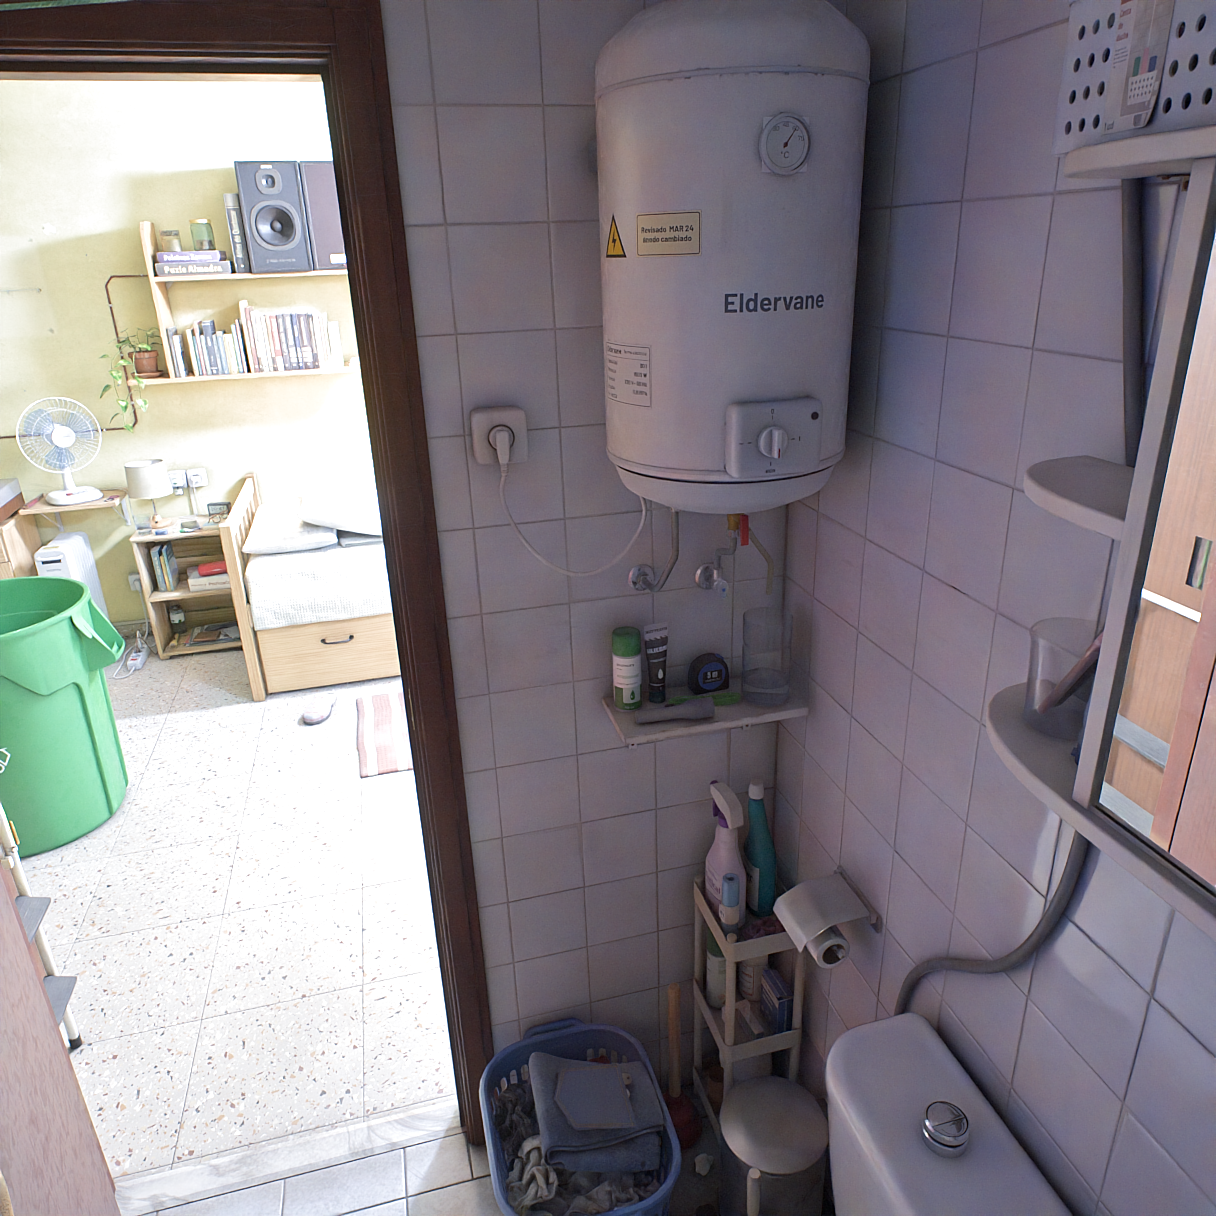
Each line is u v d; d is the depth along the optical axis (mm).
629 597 1562
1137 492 647
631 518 1510
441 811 1599
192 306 4131
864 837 1453
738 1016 1848
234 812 3103
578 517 1487
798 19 974
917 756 1267
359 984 2354
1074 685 856
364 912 2611
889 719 1330
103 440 4233
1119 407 846
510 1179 1612
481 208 1281
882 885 1414
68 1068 1600
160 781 3302
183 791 3235
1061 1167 1068
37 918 1963
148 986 2370
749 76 979
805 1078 1833
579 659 1579
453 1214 1783
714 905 1734
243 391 4315
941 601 1164
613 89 1058
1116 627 682
